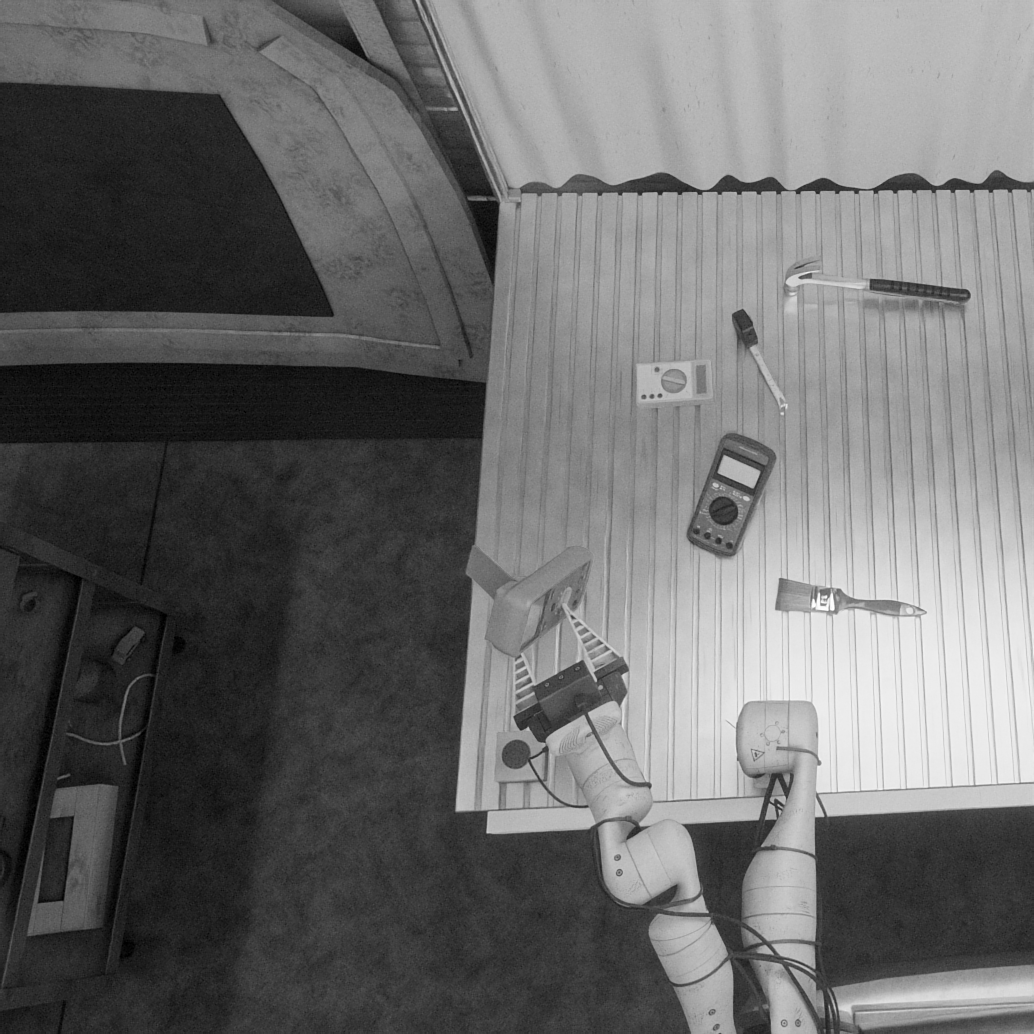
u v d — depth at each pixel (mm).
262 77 2321
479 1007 2570
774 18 1980
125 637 2633
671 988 2609
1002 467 2281
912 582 2193
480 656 2092
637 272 2376
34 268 2704
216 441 2944
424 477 2952
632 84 2162
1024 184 2873
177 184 2541
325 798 2688
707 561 2178
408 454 2969
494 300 2320
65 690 2260
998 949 2684
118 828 2521
